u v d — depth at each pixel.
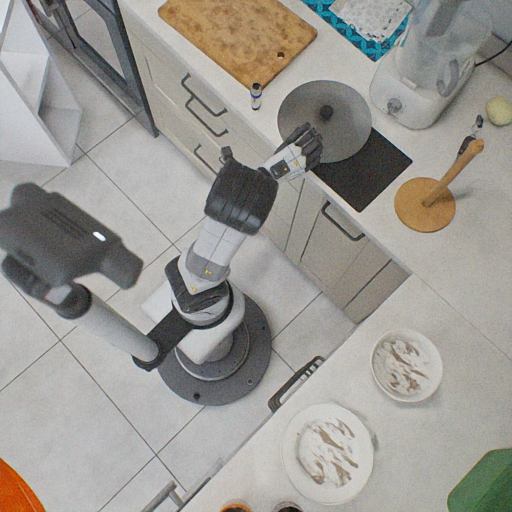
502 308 1.218
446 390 1.161
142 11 1.462
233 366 1.925
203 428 1.994
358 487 1.083
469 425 1.140
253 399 2.027
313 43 1.436
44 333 2.098
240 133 1.526
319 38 1.441
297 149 1.170
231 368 1.923
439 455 1.121
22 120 1.971
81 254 0.544
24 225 0.543
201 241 0.916
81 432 1.987
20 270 0.551
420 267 1.246
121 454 1.965
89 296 0.711
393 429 1.135
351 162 1.324
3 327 2.104
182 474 1.946
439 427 1.138
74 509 1.910
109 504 1.915
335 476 1.101
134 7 1.466
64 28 2.171
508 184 1.313
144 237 2.225
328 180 1.309
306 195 1.464
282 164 1.182
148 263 2.190
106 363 2.064
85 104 2.418
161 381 2.044
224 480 1.101
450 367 1.176
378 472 1.109
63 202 0.597
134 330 0.993
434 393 1.159
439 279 1.237
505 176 1.320
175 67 1.566
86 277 2.169
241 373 2.010
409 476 1.108
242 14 1.438
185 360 1.930
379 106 1.353
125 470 1.949
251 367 2.017
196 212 2.263
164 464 1.956
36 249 0.532
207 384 1.996
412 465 1.114
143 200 2.277
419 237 1.269
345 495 1.078
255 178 0.791
